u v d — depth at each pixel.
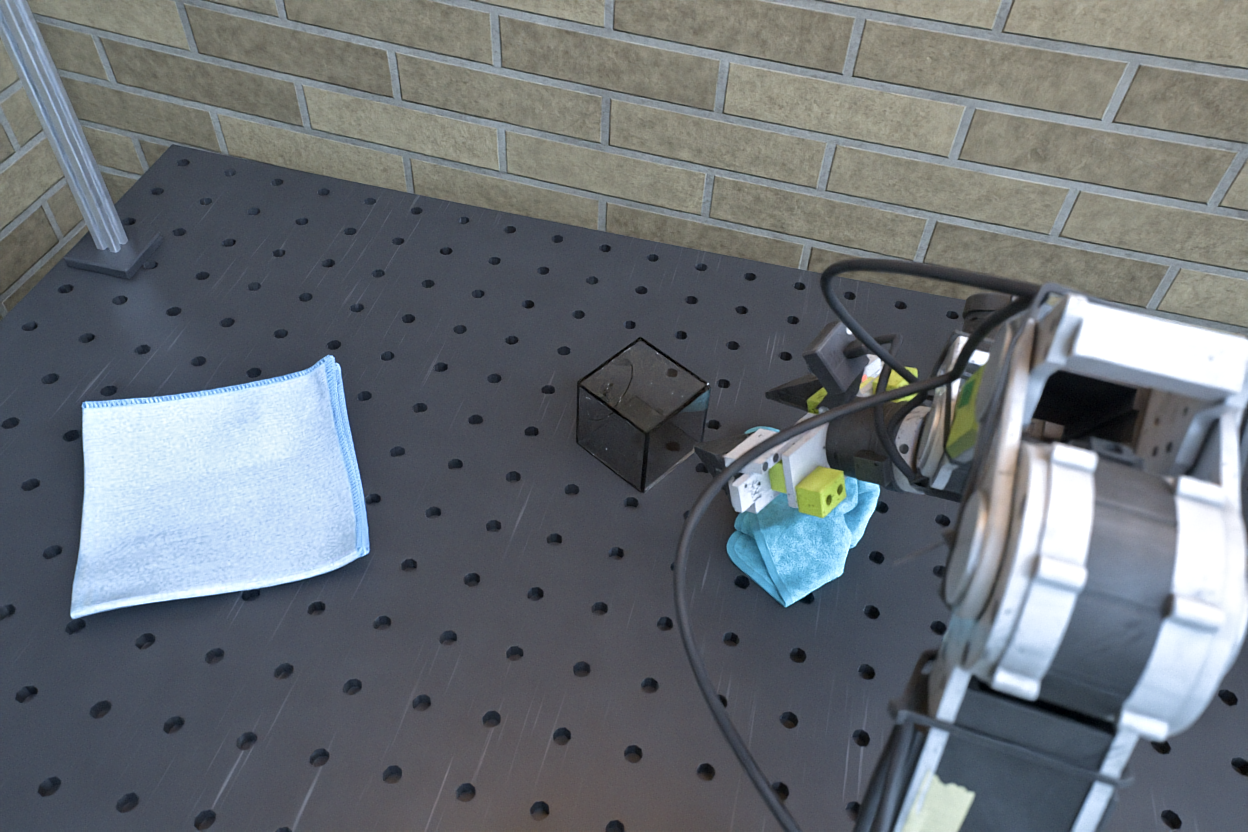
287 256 1.042
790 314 1.033
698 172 1.154
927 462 0.589
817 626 0.802
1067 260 1.115
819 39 1.012
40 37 0.871
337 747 0.718
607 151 1.166
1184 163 1.011
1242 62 0.937
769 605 0.811
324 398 0.883
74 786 0.694
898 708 0.395
